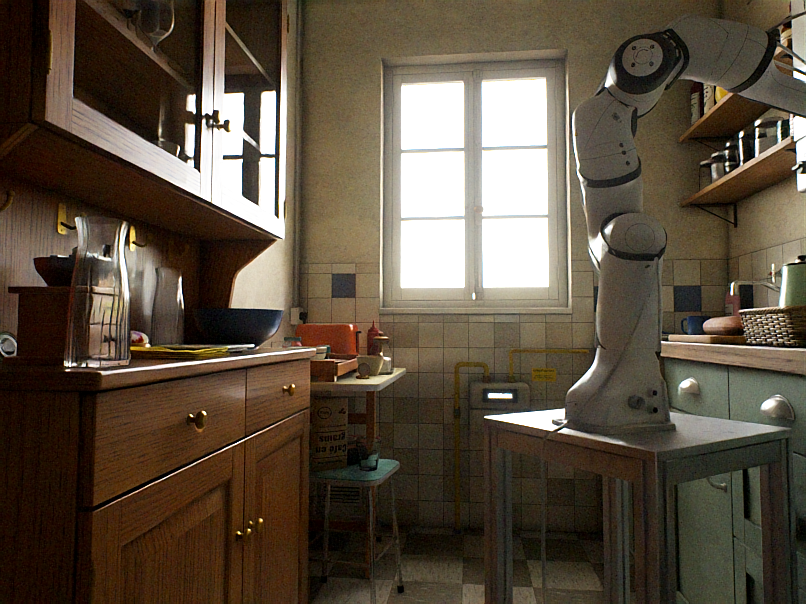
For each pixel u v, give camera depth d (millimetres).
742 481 1254
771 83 1093
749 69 1031
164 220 1412
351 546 2436
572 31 2751
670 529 834
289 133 2678
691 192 2647
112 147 892
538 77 2859
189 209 1284
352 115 2848
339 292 2796
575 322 2665
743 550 1251
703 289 2610
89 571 708
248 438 1211
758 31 1024
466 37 2807
